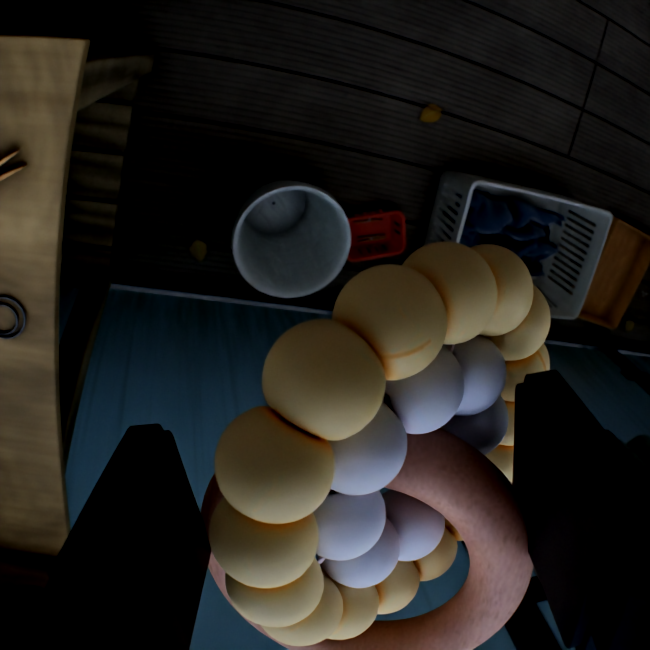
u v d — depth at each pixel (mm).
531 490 84
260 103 1107
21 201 307
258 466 60
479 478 84
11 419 382
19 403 378
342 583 86
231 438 63
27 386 372
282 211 1237
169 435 90
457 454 85
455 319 72
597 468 61
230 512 67
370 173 1247
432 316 67
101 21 926
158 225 1188
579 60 1201
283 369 62
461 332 74
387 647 102
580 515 61
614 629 53
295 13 1021
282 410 63
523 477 88
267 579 65
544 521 77
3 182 297
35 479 416
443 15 1085
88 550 59
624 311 1584
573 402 76
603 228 1254
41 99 279
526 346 91
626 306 1578
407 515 93
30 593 55
